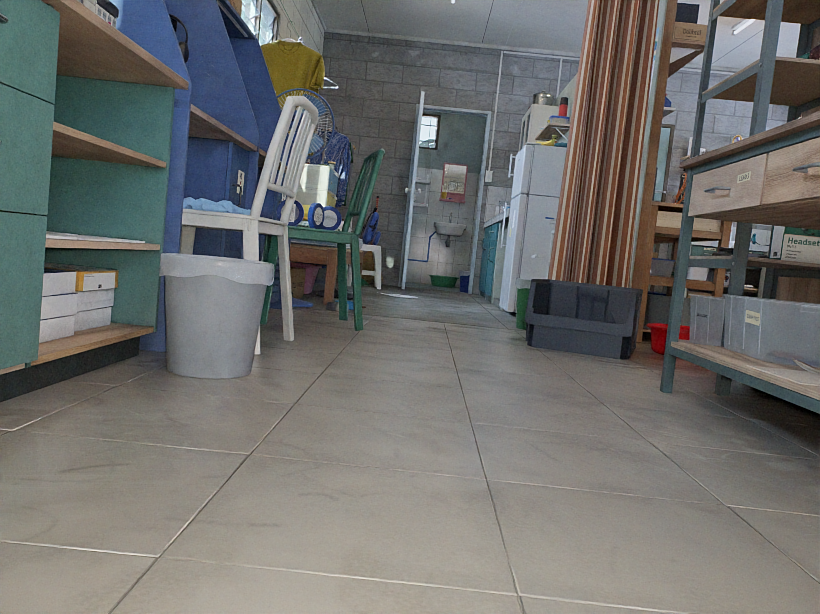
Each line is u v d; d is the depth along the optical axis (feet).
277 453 3.951
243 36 11.933
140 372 5.779
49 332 5.179
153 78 6.103
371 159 10.983
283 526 2.948
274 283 11.851
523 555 2.904
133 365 6.039
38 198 4.279
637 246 12.803
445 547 2.904
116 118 6.404
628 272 12.609
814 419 6.830
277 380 6.021
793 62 7.487
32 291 4.317
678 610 2.566
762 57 7.496
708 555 3.115
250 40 12.049
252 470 3.618
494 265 20.706
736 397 7.685
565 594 2.596
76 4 4.388
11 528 2.684
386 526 3.061
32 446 3.654
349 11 22.817
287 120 7.146
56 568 2.414
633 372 8.844
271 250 9.893
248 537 2.806
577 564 2.872
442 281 28.888
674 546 3.177
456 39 24.561
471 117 29.653
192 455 3.769
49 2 4.271
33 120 4.146
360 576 2.570
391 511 3.243
